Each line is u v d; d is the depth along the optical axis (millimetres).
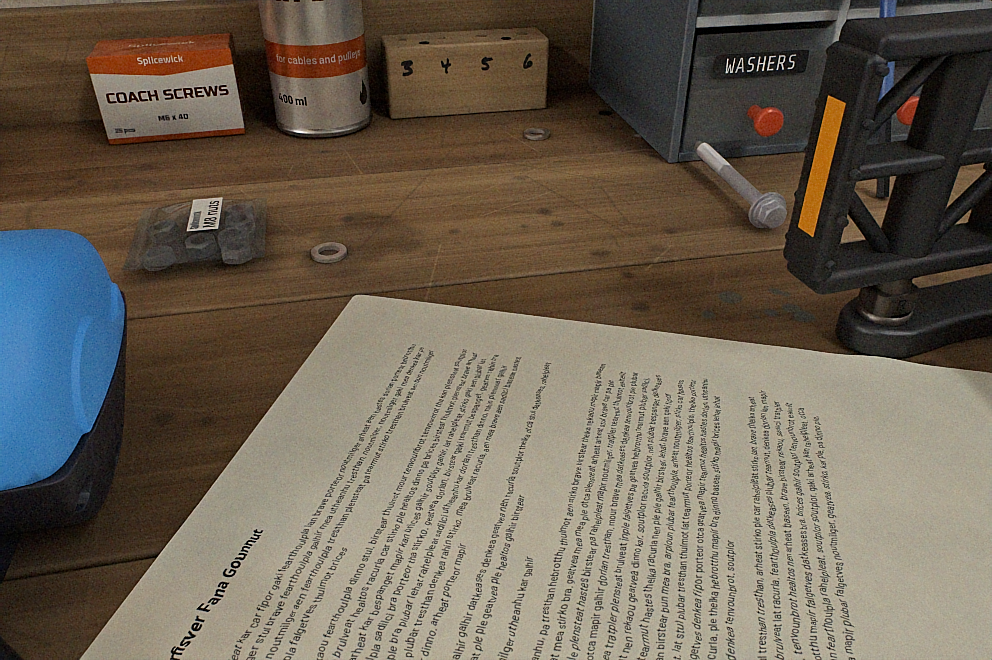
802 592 223
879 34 242
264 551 236
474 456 270
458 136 527
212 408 293
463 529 243
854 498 253
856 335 316
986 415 287
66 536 242
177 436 280
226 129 525
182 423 286
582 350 322
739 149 490
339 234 408
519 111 568
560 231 410
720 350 321
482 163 489
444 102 554
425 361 316
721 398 296
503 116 559
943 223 302
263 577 228
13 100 541
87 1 541
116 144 514
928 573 229
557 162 488
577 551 236
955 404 292
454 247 396
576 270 379
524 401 295
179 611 219
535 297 357
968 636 211
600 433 280
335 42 493
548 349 322
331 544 238
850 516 247
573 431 281
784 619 216
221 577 228
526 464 267
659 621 215
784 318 342
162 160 493
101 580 228
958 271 375
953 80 262
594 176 470
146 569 231
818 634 212
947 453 270
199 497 255
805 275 294
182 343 328
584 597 222
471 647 209
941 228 302
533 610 219
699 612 218
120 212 431
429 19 567
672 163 486
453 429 282
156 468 267
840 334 324
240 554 235
